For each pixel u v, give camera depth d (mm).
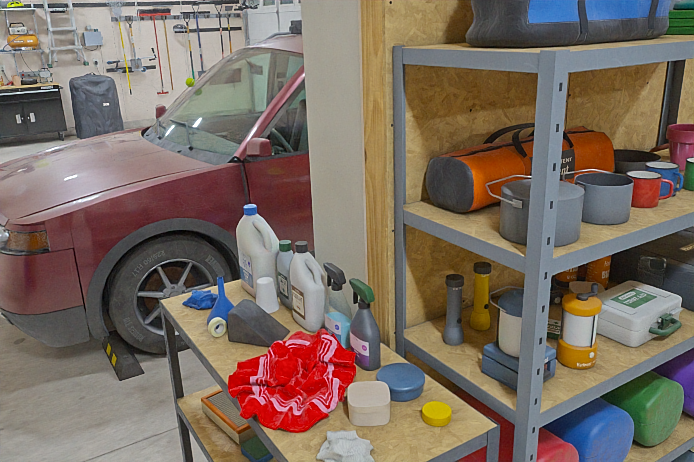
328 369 1637
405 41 1525
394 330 1769
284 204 3598
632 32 1354
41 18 10061
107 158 3702
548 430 1738
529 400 1347
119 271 3233
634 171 1593
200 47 11461
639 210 1533
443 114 1652
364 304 1598
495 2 1278
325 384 1522
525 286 1286
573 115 1935
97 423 2927
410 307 1778
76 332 3217
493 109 1745
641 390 1788
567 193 1303
